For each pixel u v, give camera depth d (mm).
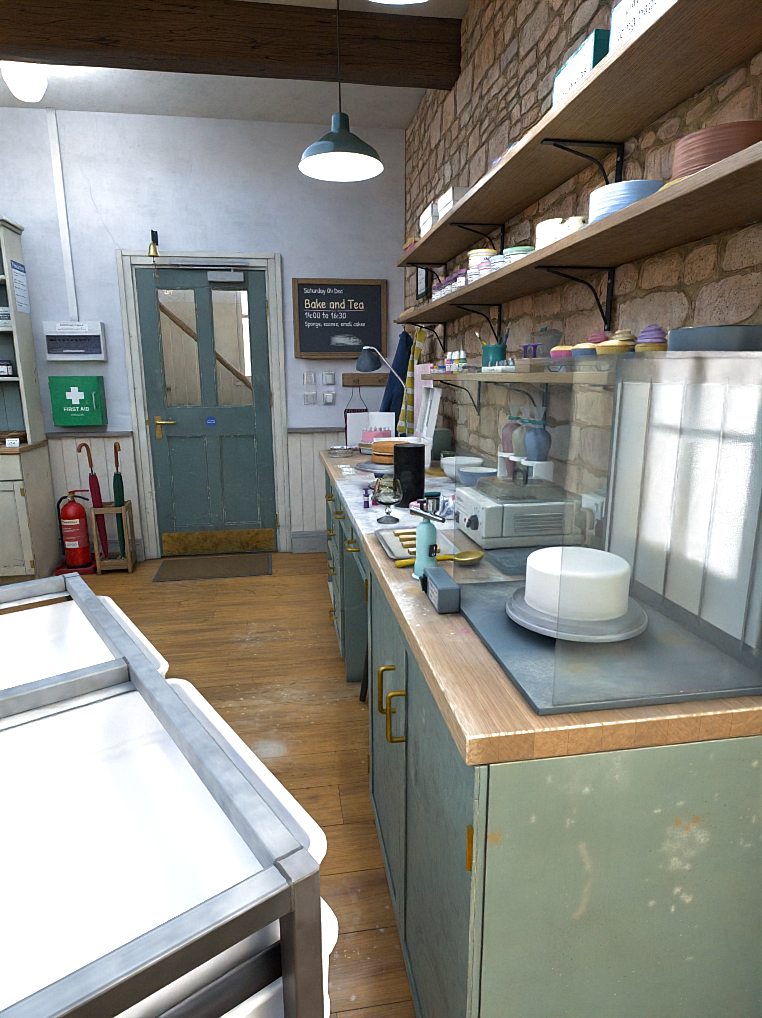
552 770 731
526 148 1567
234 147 3930
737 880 817
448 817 876
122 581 3937
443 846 914
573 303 1850
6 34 2559
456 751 795
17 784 818
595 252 1404
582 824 755
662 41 1066
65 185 3830
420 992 1146
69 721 851
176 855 703
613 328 1636
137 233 3952
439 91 3240
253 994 551
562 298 1931
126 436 4174
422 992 1126
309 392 4345
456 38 2831
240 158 3949
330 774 2018
